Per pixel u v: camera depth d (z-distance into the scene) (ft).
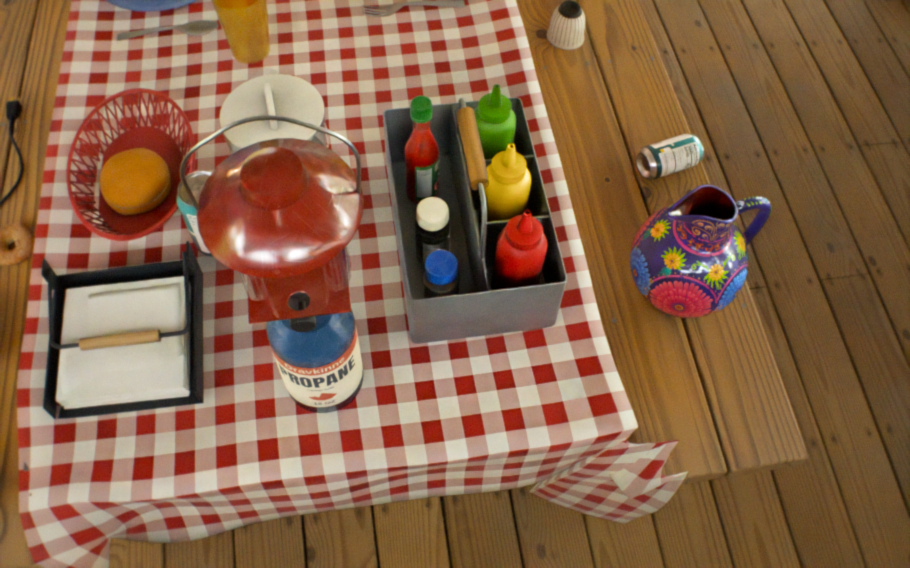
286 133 3.157
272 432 3.289
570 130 5.494
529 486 5.764
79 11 4.436
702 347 4.721
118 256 3.698
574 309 3.602
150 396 3.324
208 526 3.526
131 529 3.424
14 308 4.695
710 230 4.123
